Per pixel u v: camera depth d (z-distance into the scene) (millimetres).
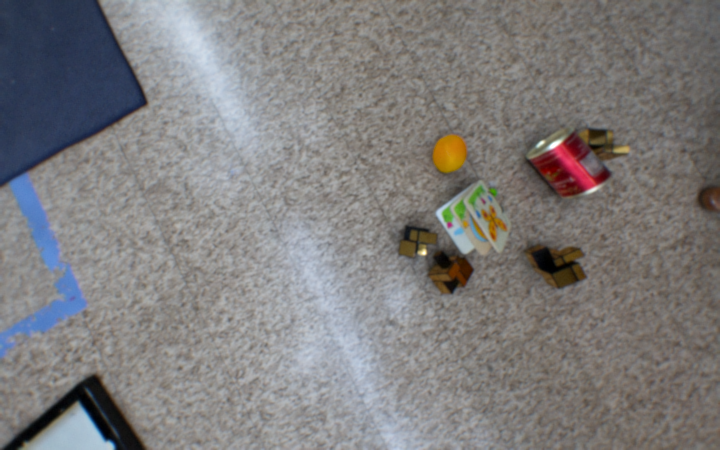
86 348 356
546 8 390
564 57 386
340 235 368
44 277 362
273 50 383
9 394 352
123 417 351
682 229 371
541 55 386
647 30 389
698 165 377
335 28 386
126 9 386
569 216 371
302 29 386
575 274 310
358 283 364
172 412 352
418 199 371
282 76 381
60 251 364
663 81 384
